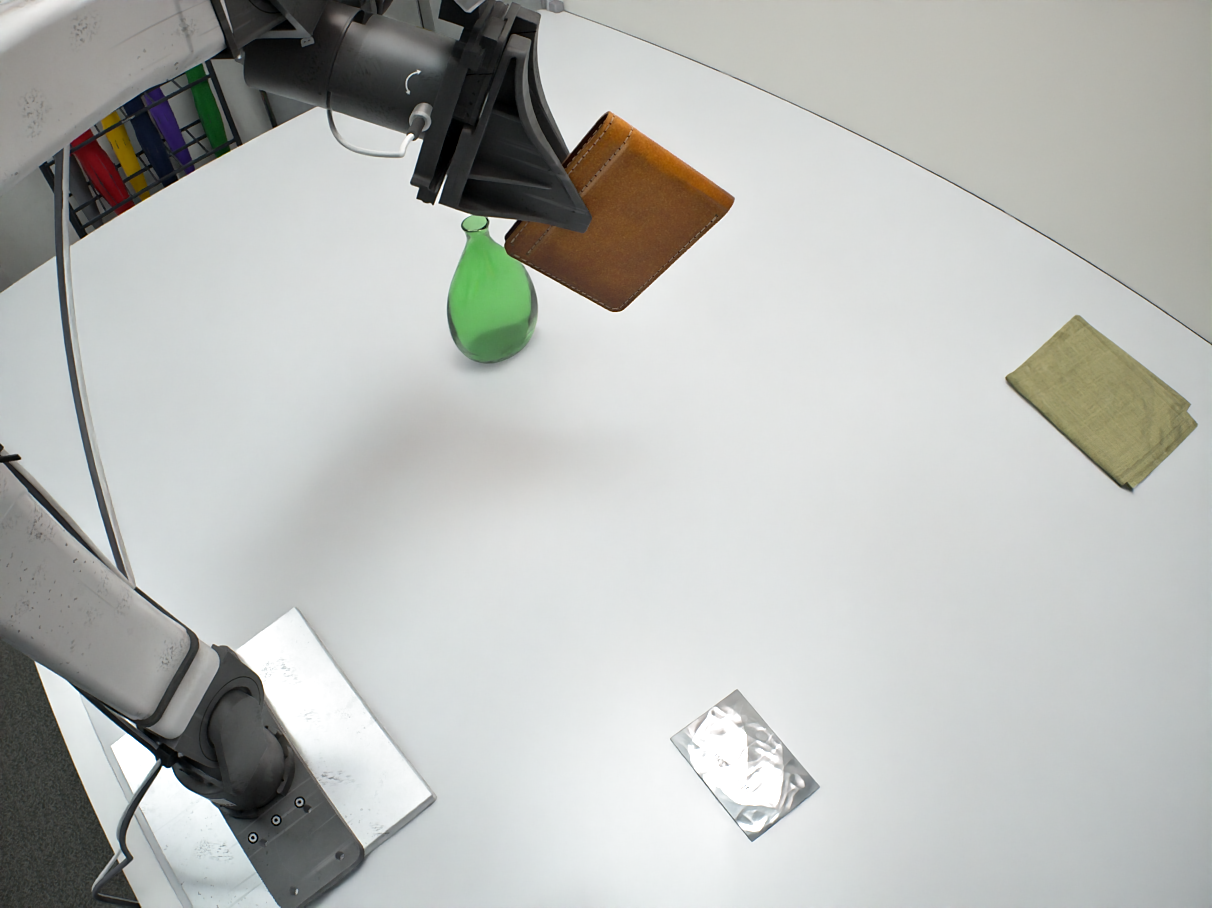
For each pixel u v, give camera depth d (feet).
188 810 1.542
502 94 1.205
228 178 3.167
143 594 1.238
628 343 2.390
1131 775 1.494
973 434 2.115
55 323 2.670
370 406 2.293
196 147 7.932
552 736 1.680
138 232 2.986
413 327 2.488
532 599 1.889
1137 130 2.101
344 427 2.250
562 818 1.568
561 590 1.900
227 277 2.728
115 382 2.437
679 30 3.478
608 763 1.637
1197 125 1.920
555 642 1.818
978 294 2.463
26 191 6.727
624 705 1.716
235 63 7.627
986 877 1.410
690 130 3.129
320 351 2.449
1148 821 1.423
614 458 2.132
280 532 2.039
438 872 1.503
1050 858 1.412
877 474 2.053
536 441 2.181
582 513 2.031
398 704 1.738
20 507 0.808
